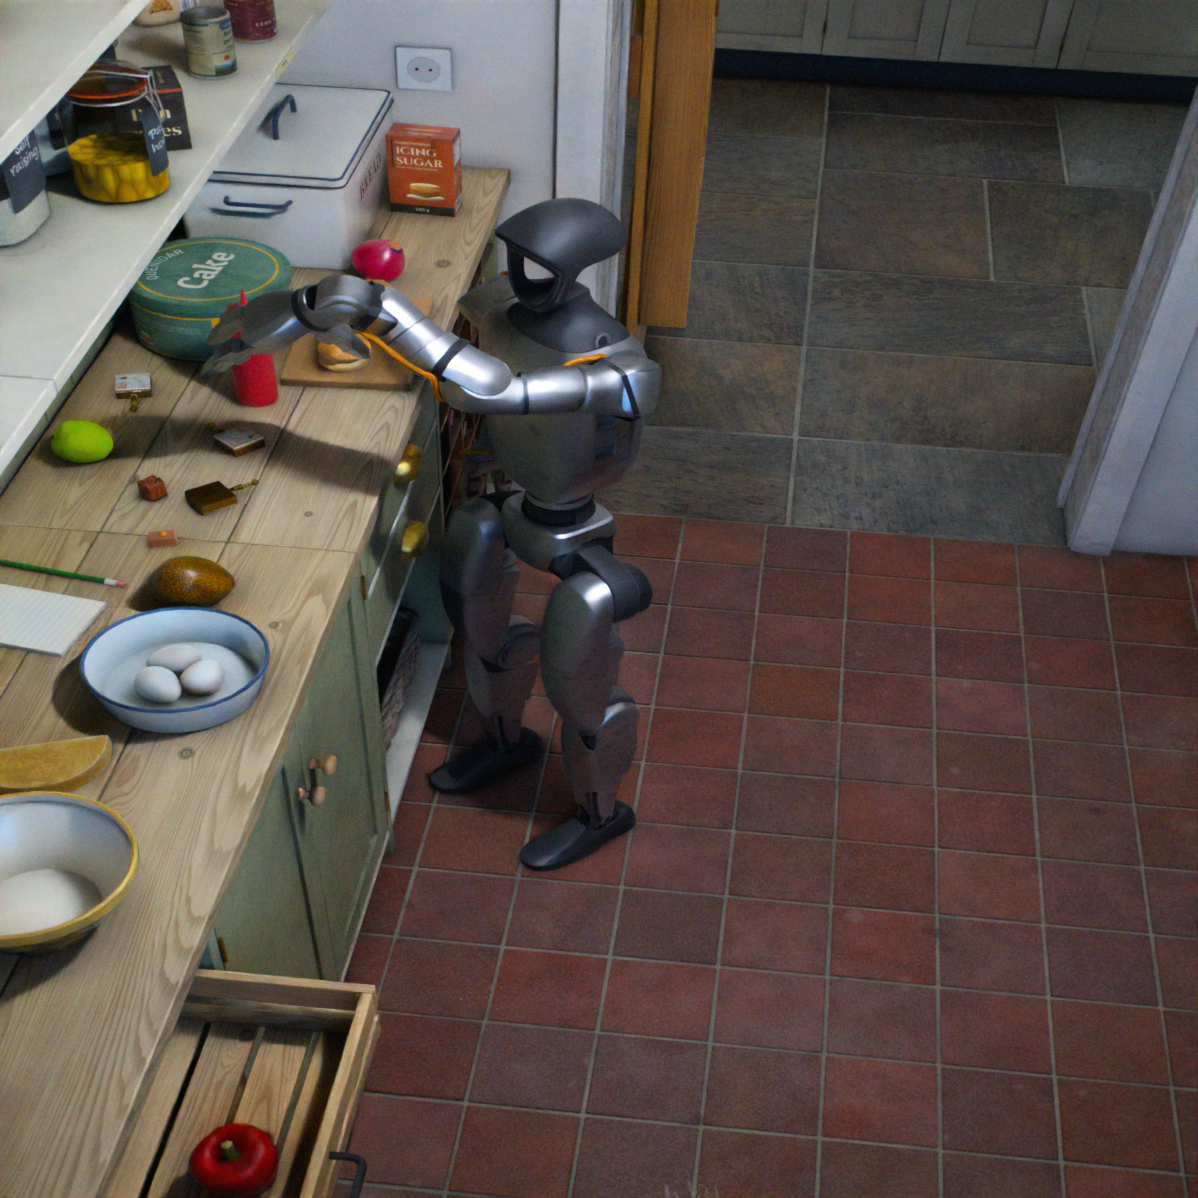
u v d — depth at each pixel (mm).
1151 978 2689
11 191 1809
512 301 2213
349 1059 1756
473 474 2681
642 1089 2515
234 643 1982
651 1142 2448
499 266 3132
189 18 2146
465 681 3181
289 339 2002
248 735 1891
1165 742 3095
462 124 2911
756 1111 2491
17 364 1681
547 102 2862
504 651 2735
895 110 5150
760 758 3043
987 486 3686
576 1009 2622
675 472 3703
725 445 3784
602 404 2066
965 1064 2560
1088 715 3145
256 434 2306
